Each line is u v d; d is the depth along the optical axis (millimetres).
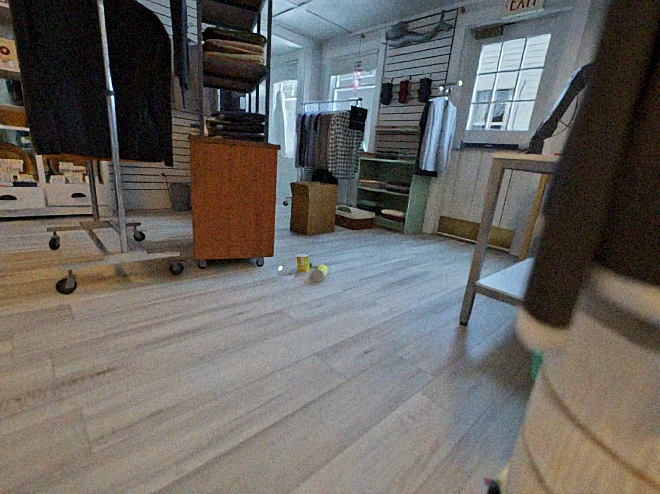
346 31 3934
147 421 828
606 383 416
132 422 821
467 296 1469
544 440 518
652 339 400
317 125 3868
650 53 370
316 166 3937
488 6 2869
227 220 1825
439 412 956
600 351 430
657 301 277
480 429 907
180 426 823
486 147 3049
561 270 304
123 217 1508
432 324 1492
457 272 2294
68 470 689
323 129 3780
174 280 1697
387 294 1786
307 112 4106
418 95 3328
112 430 793
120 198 1480
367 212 3579
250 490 684
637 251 280
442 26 3124
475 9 2950
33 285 1493
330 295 1700
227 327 1300
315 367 1106
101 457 724
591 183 278
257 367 1077
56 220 2629
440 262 2500
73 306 1345
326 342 1262
